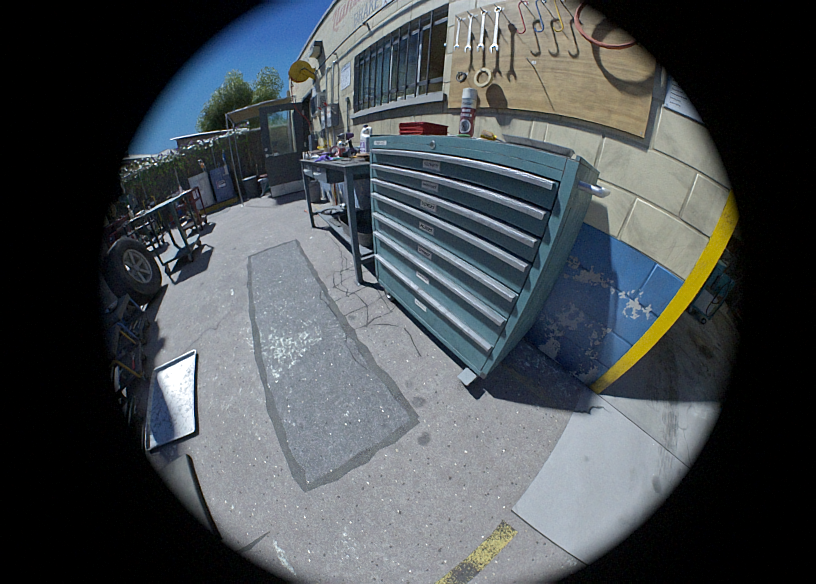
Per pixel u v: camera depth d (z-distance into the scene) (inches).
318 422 30.39
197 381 29.20
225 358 36.08
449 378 40.24
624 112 15.47
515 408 34.74
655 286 21.56
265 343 41.90
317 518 17.20
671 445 19.12
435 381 39.59
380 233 43.55
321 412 32.01
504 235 21.44
